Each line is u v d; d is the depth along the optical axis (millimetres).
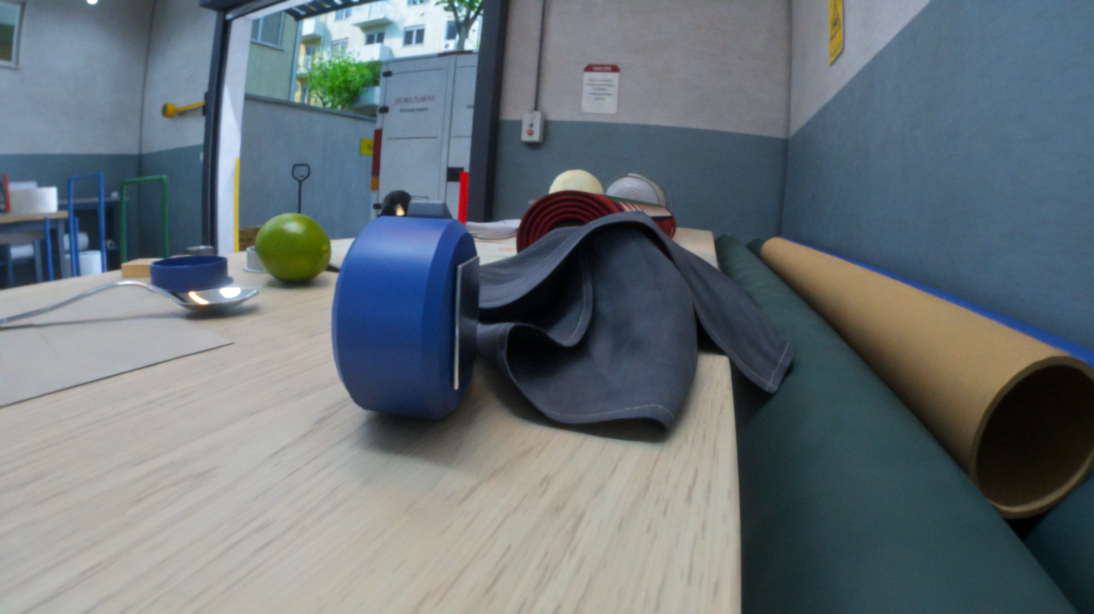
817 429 198
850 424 187
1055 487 144
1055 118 337
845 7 1178
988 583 81
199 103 3703
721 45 2384
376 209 5574
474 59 4793
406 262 137
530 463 145
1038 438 171
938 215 652
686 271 270
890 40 840
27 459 94
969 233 545
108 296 282
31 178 3104
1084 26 269
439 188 5184
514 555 103
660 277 235
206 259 377
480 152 2830
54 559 66
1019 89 399
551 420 176
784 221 2378
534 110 2773
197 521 94
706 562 102
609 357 224
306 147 6977
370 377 138
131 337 206
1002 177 455
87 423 121
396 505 117
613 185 1269
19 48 2692
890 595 93
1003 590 77
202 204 3790
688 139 2556
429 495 123
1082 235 304
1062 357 133
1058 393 161
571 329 247
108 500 91
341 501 115
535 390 197
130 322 230
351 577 89
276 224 354
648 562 102
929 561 96
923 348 223
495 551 104
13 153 2871
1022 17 369
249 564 85
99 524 82
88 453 106
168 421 136
